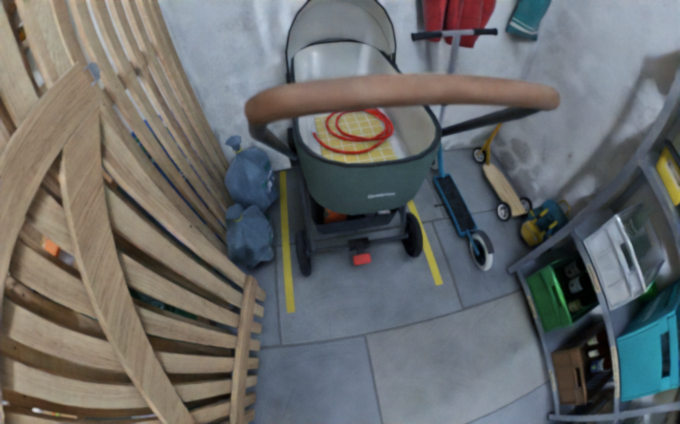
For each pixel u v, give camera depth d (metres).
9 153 0.087
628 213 0.520
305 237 1.172
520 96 0.201
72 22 0.402
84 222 0.232
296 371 0.937
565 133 0.944
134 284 0.347
